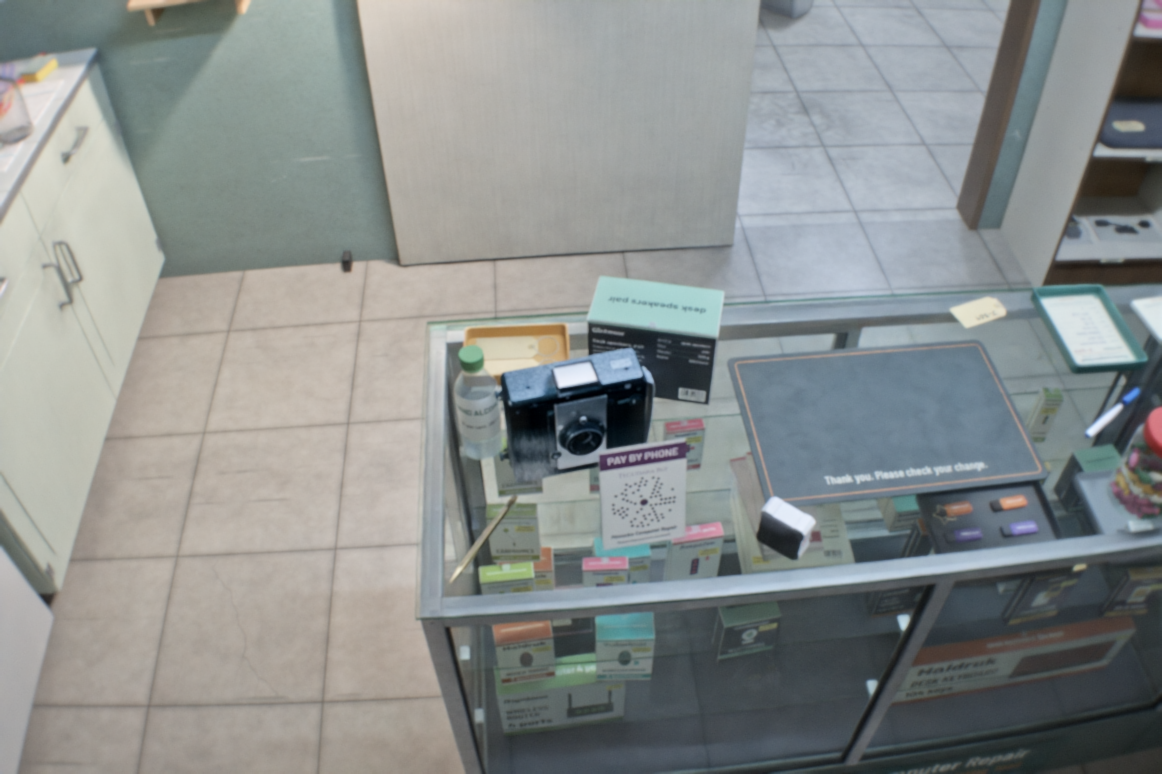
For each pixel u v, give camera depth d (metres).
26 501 1.962
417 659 2.080
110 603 2.166
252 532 2.312
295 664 2.068
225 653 2.083
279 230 2.900
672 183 2.844
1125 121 2.580
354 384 2.651
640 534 1.158
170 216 2.819
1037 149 2.794
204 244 2.908
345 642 2.107
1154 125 2.573
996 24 4.216
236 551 2.273
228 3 2.357
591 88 2.594
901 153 3.422
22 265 2.007
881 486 1.229
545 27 2.452
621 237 2.975
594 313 1.269
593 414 1.179
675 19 2.462
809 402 1.331
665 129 2.707
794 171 3.334
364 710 1.995
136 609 2.157
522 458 1.212
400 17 2.394
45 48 2.369
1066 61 2.558
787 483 1.235
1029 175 2.864
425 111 2.602
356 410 2.585
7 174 1.972
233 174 2.738
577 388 1.149
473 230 2.910
